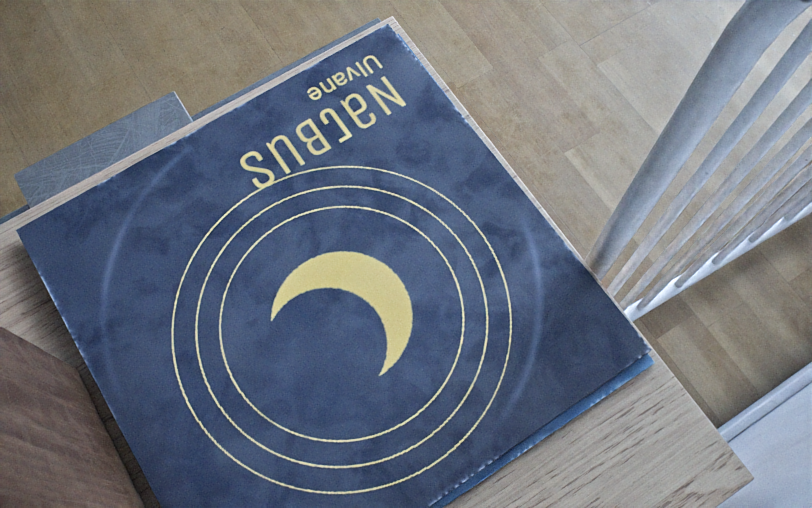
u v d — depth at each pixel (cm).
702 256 90.0
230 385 49.8
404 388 49.6
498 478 48.9
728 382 99.1
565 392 49.3
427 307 51.5
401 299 51.7
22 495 32.0
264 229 53.7
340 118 56.9
